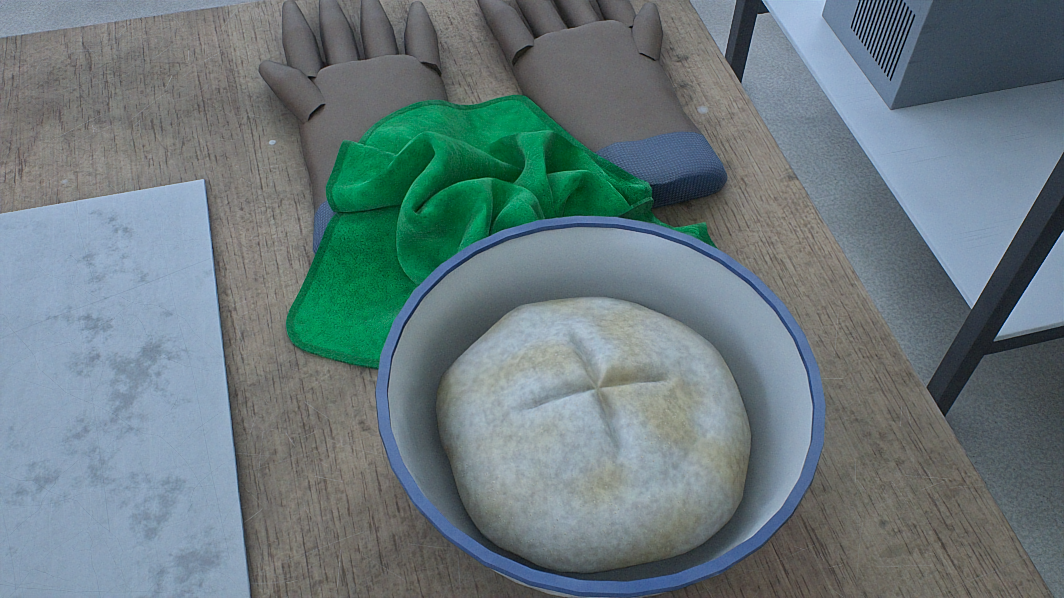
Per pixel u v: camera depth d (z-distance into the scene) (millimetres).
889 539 491
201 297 567
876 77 1688
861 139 1625
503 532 441
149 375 535
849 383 546
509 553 461
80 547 475
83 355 541
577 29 690
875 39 1668
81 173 631
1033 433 1559
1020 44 1629
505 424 461
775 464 476
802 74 2077
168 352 544
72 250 586
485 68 702
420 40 679
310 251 596
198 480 498
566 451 443
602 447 443
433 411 501
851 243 1793
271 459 510
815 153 1933
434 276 494
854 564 482
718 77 701
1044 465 1525
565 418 449
